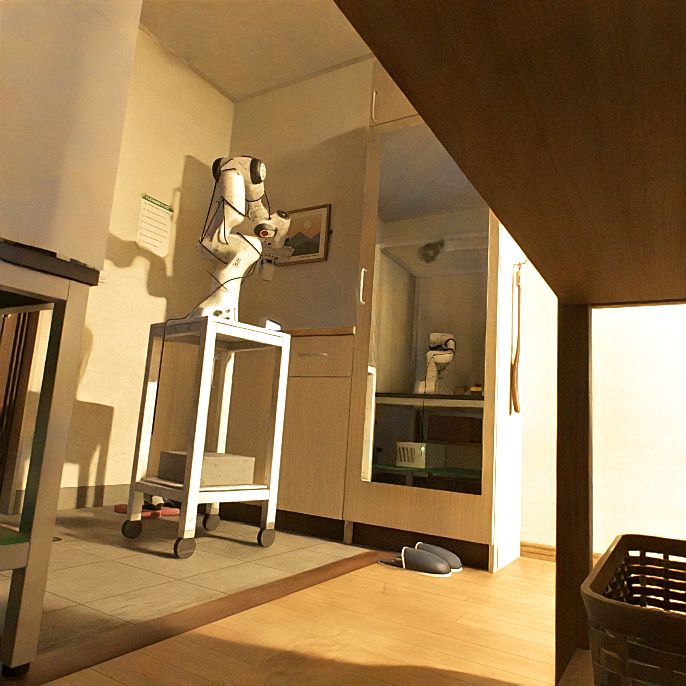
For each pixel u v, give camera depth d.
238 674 0.982
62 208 0.957
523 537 2.192
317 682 0.972
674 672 0.319
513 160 0.372
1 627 1.116
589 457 0.702
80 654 1.009
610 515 2.048
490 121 0.329
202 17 2.837
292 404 2.401
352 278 2.834
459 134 0.345
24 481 2.348
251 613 1.303
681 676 0.316
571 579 0.685
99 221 1.032
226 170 2.180
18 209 0.905
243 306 3.198
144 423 2.047
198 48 3.076
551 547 2.128
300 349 2.430
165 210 3.037
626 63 0.271
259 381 2.520
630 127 0.325
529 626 1.351
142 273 2.897
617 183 0.394
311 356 2.392
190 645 1.093
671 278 0.599
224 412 2.320
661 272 0.581
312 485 2.277
